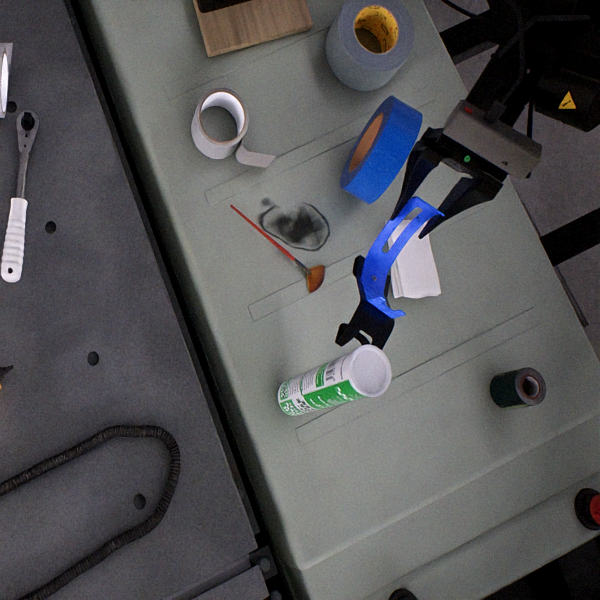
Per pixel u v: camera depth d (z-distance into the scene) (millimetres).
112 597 818
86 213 924
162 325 890
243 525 834
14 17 991
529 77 602
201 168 944
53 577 824
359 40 985
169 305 896
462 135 583
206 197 934
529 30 569
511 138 562
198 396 869
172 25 993
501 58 597
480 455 856
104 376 876
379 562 834
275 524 877
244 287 907
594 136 1574
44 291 901
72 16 1081
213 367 945
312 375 746
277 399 874
